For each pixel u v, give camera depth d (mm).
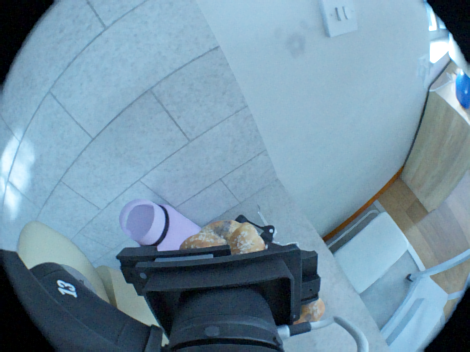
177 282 93
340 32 230
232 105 266
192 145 284
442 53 369
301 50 248
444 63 477
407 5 188
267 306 91
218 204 403
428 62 396
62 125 164
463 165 437
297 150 405
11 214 157
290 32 221
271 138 351
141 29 146
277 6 185
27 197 176
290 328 89
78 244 303
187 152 288
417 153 818
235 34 201
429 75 444
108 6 105
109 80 168
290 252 110
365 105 402
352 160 559
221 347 50
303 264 139
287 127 349
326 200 671
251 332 61
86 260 147
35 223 103
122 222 234
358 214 1079
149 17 140
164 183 308
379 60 313
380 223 749
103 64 151
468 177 711
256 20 194
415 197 971
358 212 1062
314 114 354
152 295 95
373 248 706
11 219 160
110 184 259
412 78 417
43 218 218
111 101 186
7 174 126
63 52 109
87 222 281
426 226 829
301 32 225
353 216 1062
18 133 118
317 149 434
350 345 191
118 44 145
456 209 712
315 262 140
